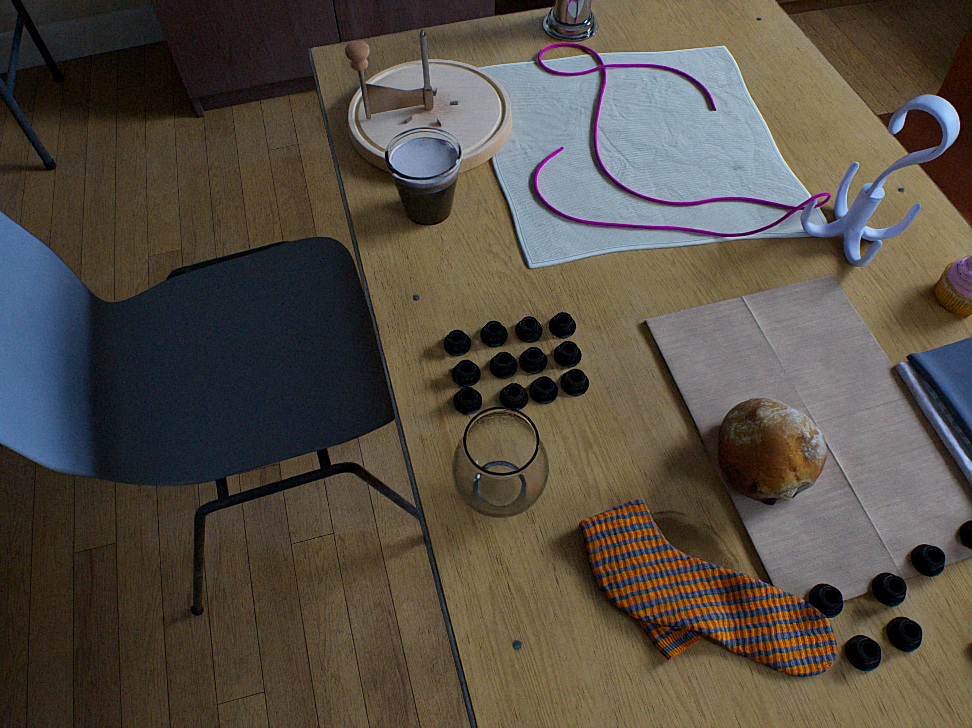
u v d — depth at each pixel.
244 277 1.200
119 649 1.297
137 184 1.941
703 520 0.678
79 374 1.019
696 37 1.084
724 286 0.827
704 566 0.643
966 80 1.358
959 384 0.739
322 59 1.060
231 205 1.893
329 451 1.510
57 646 1.299
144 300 1.180
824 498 0.683
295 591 1.354
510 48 1.070
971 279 0.769
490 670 0.608
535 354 0.773
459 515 0.683
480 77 0.998
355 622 1.323
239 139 2.032
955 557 0.650
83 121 2.087
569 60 1.051
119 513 1.438
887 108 2.091
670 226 0.868
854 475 0.695
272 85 2.093
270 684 1.266
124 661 1.285
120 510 1.442
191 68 1.930
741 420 0.677
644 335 0.791
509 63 1.051
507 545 0.667
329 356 1.113
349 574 1.371
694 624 0.611
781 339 0.781
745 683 0.600
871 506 0.678
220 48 1.907
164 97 2.139
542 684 0.602
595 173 0.924
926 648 0.612
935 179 1.320
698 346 0.777
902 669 0.603
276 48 1.953
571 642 0.620
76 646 1.299
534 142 0.956
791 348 0.775
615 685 0.601
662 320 0.796
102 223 1.865
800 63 1.050
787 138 0.961
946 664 0.604
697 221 0.878
